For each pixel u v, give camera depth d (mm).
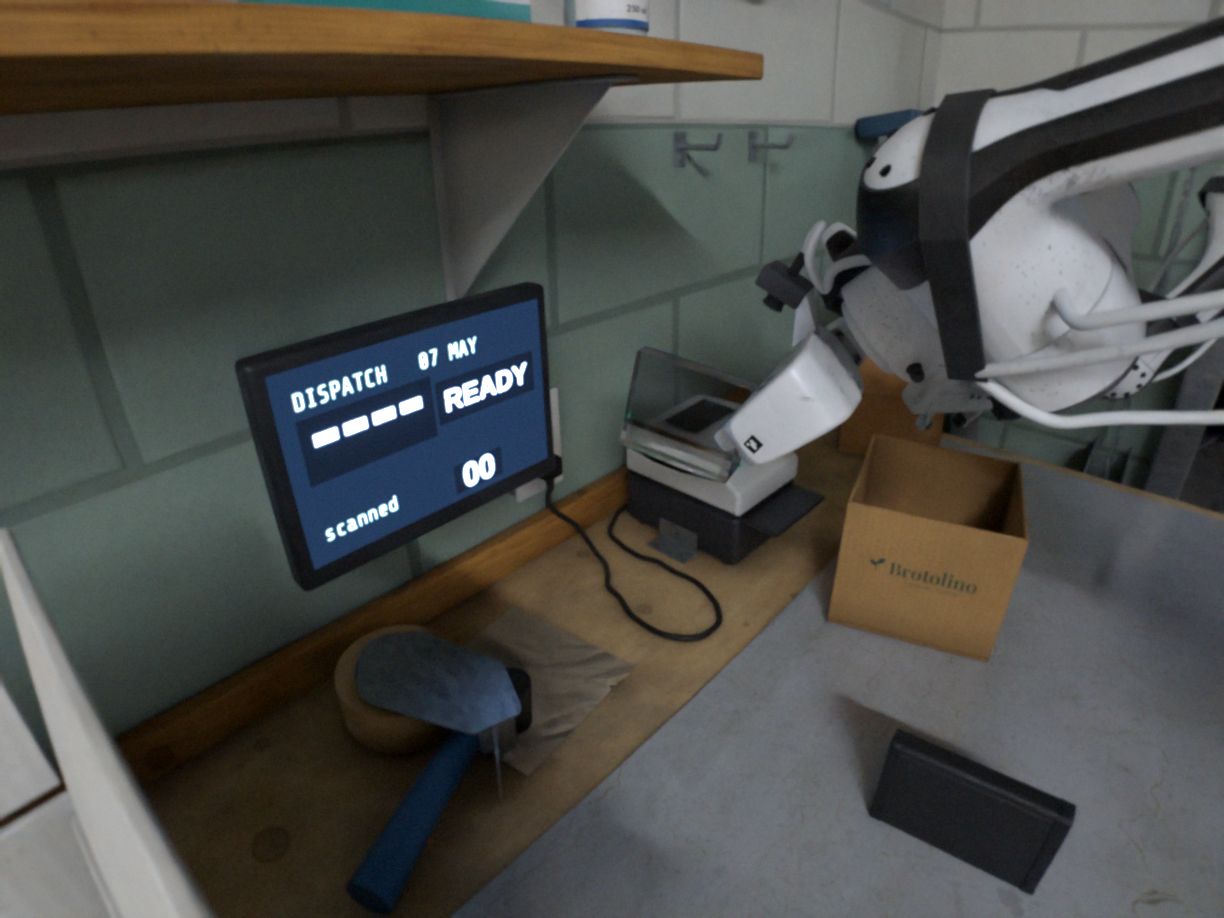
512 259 691
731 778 530
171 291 455
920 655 648
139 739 501
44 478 422
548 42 326
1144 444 1394
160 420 473
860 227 326
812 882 445
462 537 750
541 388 598
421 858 469
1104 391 318
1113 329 302
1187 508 880
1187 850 439
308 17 238
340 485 472
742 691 618
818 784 520
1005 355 322
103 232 410
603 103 718
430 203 599
